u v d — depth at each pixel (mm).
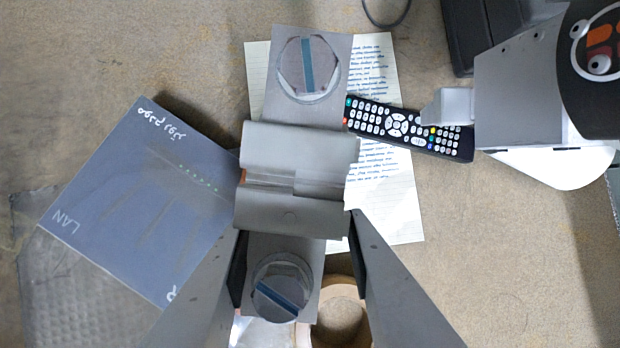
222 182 310
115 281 345
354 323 359
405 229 376
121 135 310
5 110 360
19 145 356
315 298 111
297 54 91
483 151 379
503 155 348
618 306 388
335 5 412
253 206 101
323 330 356
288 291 97
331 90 103
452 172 394
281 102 105
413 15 420
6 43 371
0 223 343
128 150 308
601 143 133
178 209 303
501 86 167
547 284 384
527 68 149
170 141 312
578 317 382
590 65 90
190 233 301
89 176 302
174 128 314
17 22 375
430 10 423
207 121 377
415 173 390
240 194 101
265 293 98
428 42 416
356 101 370
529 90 148
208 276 90
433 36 418
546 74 138
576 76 97
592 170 324
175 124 315
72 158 359
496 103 171
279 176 104
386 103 396
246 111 383
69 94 369
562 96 104
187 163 310
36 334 332
